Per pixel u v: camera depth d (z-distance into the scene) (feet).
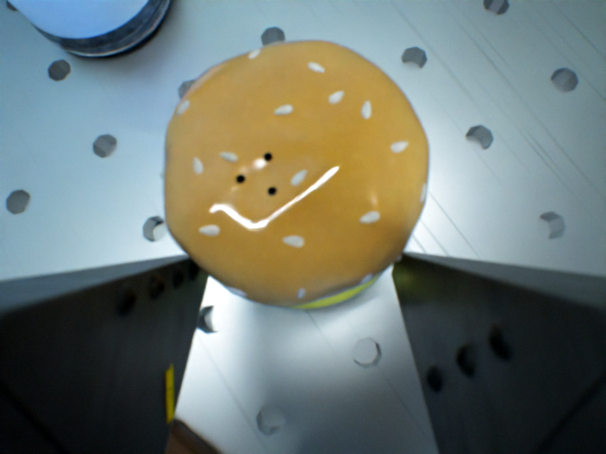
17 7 0.575
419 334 0.346
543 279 0.206
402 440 0.546
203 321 0.621
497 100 0.621
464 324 0.251
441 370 0.293
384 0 0.663
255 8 0.676
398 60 0.643
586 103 0.612
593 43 0.628
